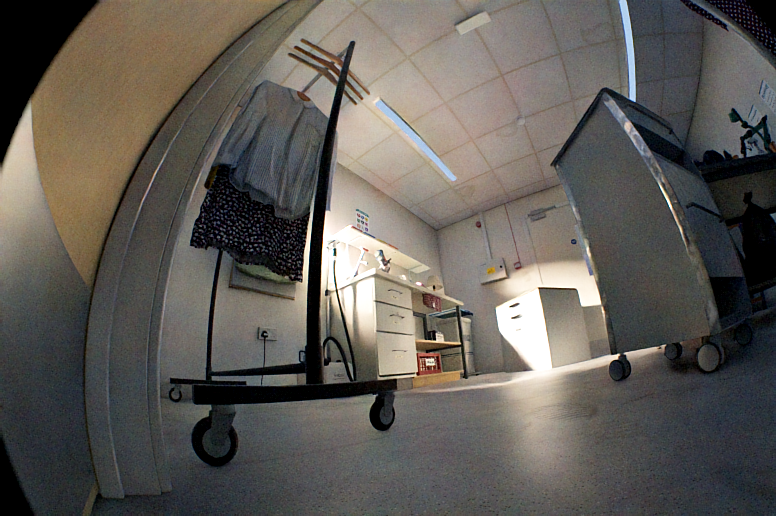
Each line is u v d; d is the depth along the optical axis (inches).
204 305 50.50
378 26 47.36
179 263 45.87
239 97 11.44
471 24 46.96
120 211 5.52
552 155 105.55
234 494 7.24
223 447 10.40
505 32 49.70
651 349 61.45
